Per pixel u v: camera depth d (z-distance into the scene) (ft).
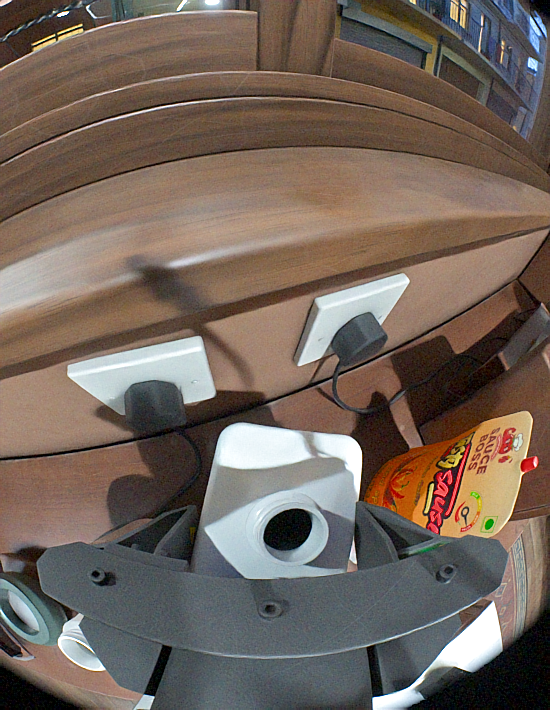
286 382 0.939
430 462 0.533
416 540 0.198
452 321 1.200
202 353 0.481
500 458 0.304
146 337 0.457
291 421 0.936
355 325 0.590
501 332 1.141
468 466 0.385
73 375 0.430
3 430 0.570
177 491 0.776
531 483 0.292
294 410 0.962
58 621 0.238
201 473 0.820
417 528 0.203
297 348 0.720
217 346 0.564
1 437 0.608
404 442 0.852
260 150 0.367
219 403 0.880
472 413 0.585
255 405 1.053
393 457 0.821
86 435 0.775
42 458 0.788
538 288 1.318
